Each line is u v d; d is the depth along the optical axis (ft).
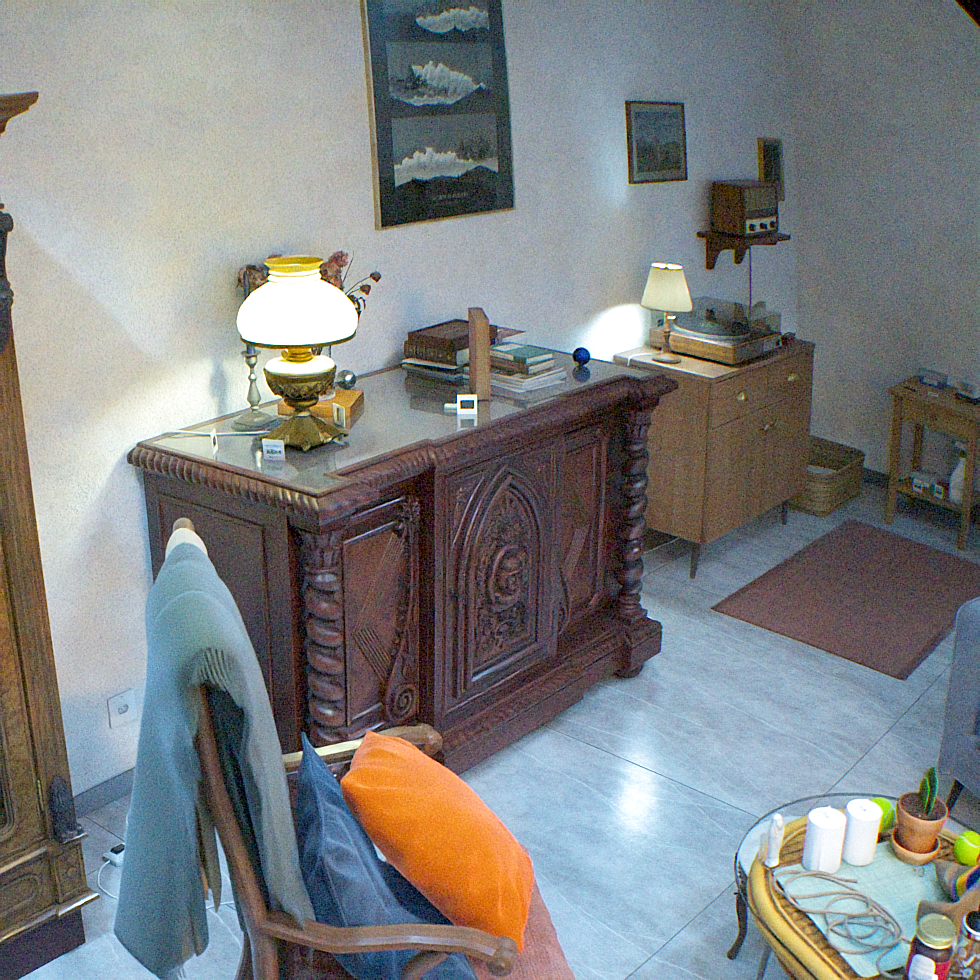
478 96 11.863
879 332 16.687
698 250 15.358
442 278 12.466
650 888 10.167
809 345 15.145
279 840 6.583
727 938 9.523
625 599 12.788
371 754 7.373
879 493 17.531
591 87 12.988
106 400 10.459
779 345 14.592
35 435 10.147
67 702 11.276
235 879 6.580
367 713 11.028
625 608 12.829
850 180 15.879
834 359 17.535
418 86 11.320
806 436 15.806
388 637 10.898
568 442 11.679
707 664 13.304
